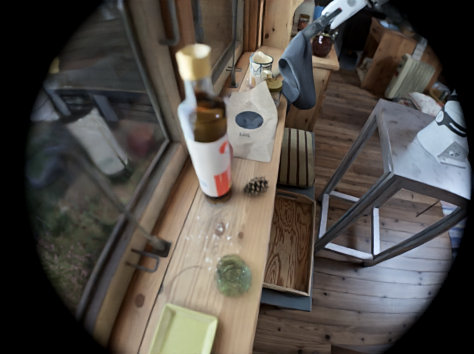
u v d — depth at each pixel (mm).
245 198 414
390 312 1009
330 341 940
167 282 316
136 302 294
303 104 659
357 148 966
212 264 337
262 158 478
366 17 2305
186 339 265
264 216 392
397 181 554
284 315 1022
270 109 567
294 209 901
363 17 2317
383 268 1165
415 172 541
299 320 1007
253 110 587
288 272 744
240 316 291
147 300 298
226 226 378
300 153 1052
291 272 744
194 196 414
